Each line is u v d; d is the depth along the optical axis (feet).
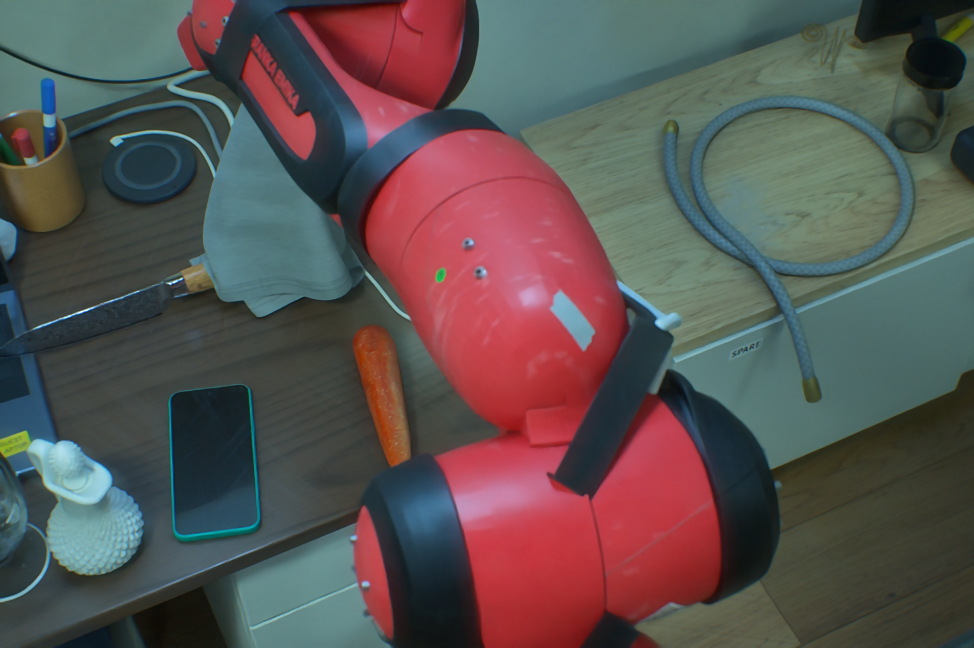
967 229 6.084
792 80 6.579
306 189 2.790
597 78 6.552
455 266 2.489
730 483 2.459
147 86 5.462
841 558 7.026
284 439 4.506
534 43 6.211
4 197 4.893
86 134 5.255
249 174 4.436
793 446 6.836
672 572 2.441
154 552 4.274
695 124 6.413
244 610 4.645
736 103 6.491
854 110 6.471
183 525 4.291
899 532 7.111
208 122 5.267
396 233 2.662
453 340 2.458
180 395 4.559
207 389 4.573
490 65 6.190
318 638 4.990
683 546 2.434
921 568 6.998
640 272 5.923
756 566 2.510
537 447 2.457
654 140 6.355
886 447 7.397
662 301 5.837
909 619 6.841
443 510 2.366
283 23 2.942
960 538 7.095
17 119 4.891
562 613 2.404
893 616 6.850
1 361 4.614
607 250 5.989
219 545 4.290
